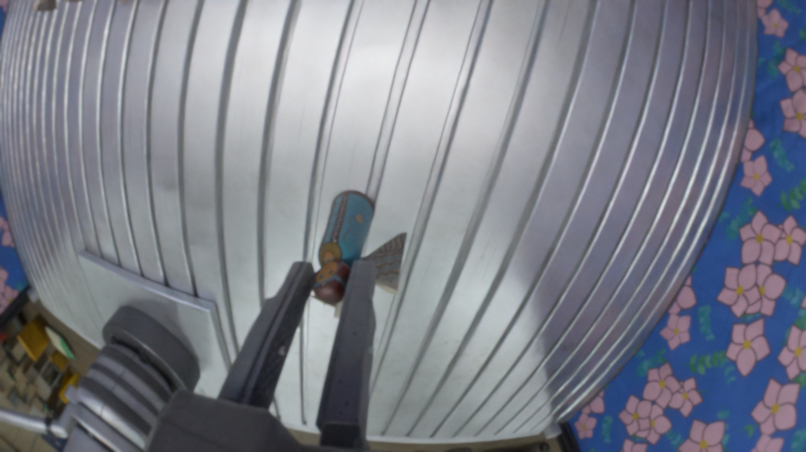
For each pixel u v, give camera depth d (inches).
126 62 6.13
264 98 7.71
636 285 12.65
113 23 4.97
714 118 8.52
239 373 3.40
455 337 12.73
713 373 9.03
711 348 9.88
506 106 8.41
